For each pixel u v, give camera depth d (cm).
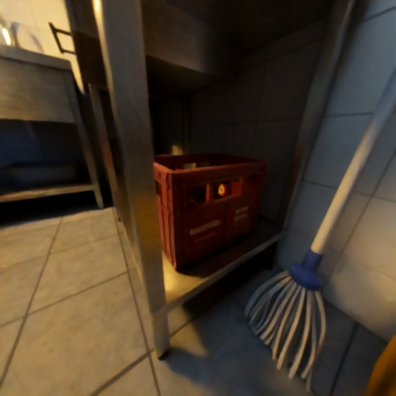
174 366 36.9
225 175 35.2
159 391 33.3
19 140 114.9
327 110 43.1
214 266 39.0
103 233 85.1
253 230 53.1
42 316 46.1
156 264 25.4
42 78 74.0
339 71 39.7
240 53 53.6
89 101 130.2
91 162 97.9
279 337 35.1
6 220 94.6
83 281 57.3
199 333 43.2
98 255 69.7
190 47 43.6
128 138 16.8
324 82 38.0
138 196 19.7
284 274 38.2
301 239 56.2
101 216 102.5
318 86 39.2
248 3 36.9
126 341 41.1
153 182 20.2
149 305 27.9
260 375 35.9
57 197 130.2
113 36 13.4
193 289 33.3
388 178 36.3
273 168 60.0
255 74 58.8
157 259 25.2
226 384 34.4
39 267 62.7
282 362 34.8
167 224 34.5
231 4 37.3
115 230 88.2
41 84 74.4
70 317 46.0
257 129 62.6
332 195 45.9
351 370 37.1
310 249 34.2
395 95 24.5
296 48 46.5
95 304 49.7
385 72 33.7
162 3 36.8
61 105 80.7
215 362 37.7
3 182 103.0
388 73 33.4
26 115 75.0
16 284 55.4
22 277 58.1
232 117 72.3
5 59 66.4
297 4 36.7
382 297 41.1
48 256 68.4
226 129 77.1
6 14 94.8
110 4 12.7
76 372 35.5
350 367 37.6
